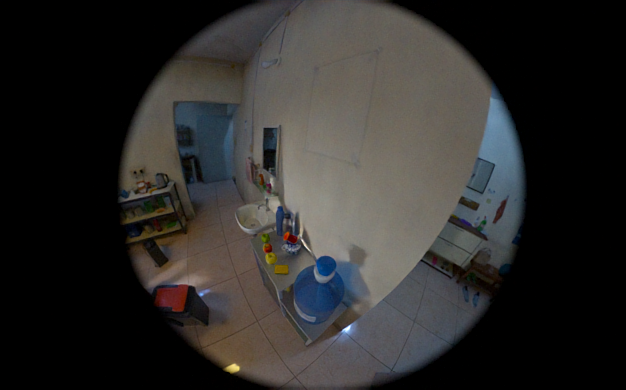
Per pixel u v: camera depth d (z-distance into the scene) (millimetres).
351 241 606
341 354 693
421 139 318
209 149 2975
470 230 1168
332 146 577
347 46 381
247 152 1718
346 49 389
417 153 337
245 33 783
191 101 1257
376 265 520
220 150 3209
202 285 991
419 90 278
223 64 1261
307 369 558
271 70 860
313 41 488
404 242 414
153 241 913
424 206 349
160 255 929
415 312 1022
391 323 945
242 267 1370
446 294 1161
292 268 763
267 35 808
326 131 582
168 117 1088
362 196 517
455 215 1527
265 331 799
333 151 579
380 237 486
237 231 1909
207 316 719
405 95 312
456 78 192
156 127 1009
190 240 1461
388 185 428
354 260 614
